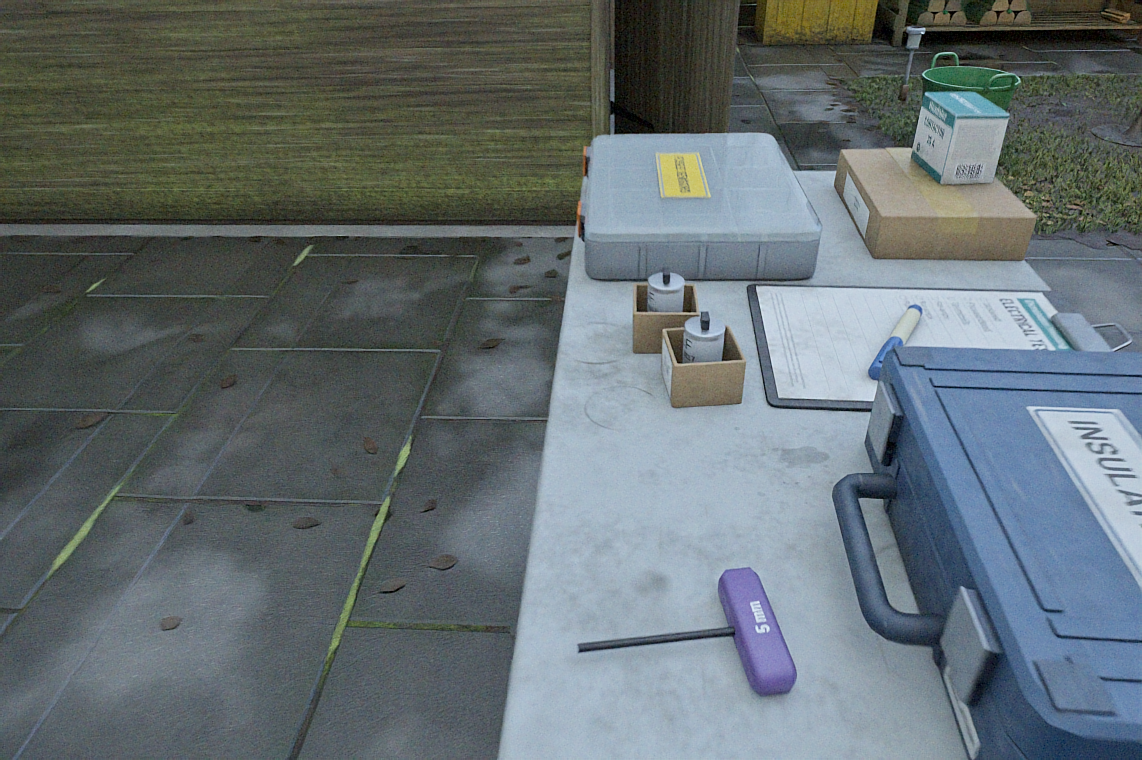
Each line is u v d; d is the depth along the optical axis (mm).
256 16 2536
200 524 1644
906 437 538
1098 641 380
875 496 558
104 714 1284
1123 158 3342
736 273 884
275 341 2255
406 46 2557
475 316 2344
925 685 463
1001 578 413
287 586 1498
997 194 944
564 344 789
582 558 552
